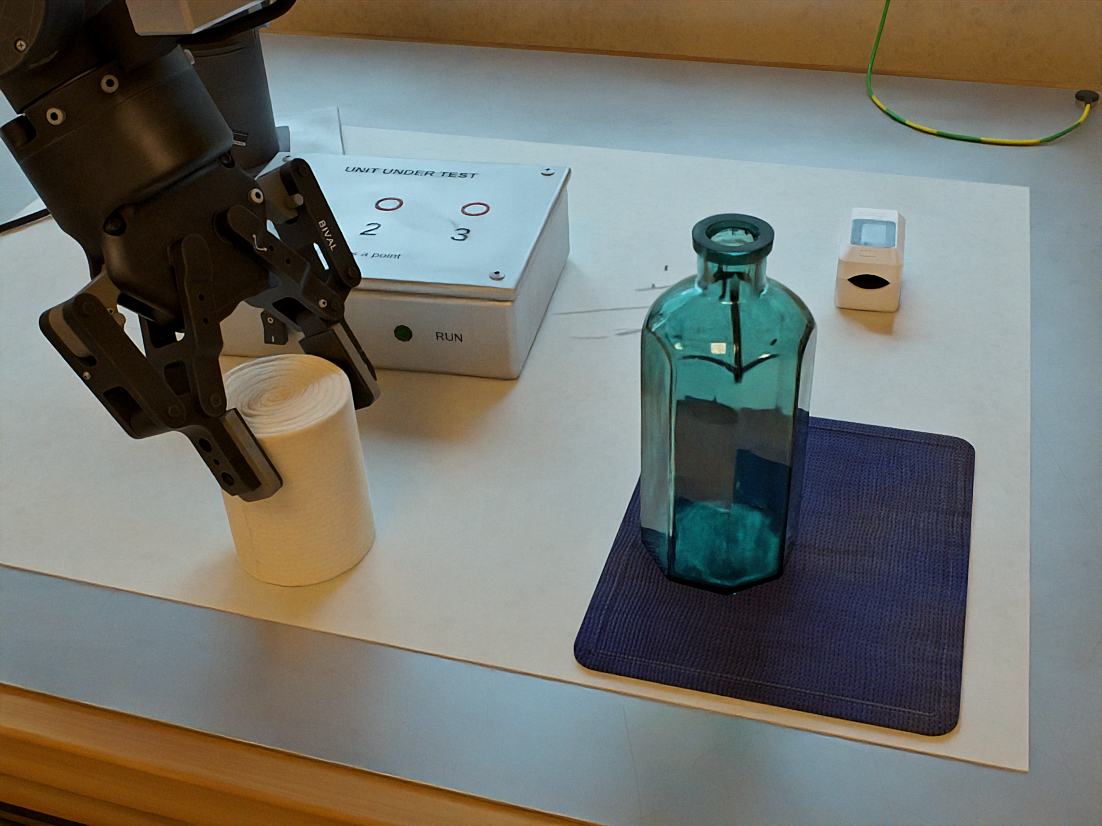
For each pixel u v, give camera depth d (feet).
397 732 1.554
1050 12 3.281
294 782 1.507
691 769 1.490
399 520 1.874
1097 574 1.724
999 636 1.636
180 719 1.583
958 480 1.884
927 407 2.047
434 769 1.506
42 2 1.264
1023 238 2.488
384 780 1.504
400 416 2.088
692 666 1.608
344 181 2.385
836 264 2.434
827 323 2.264
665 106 3.100
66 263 2.569
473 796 1.475
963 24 3.365
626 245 2.529
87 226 1.496
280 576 1.757
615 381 2.144
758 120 3.009
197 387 1.541
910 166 2.775
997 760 1.477
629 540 1.807
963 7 3.339
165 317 1.566
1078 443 1.959
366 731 1.557
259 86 2.729
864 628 1.648
